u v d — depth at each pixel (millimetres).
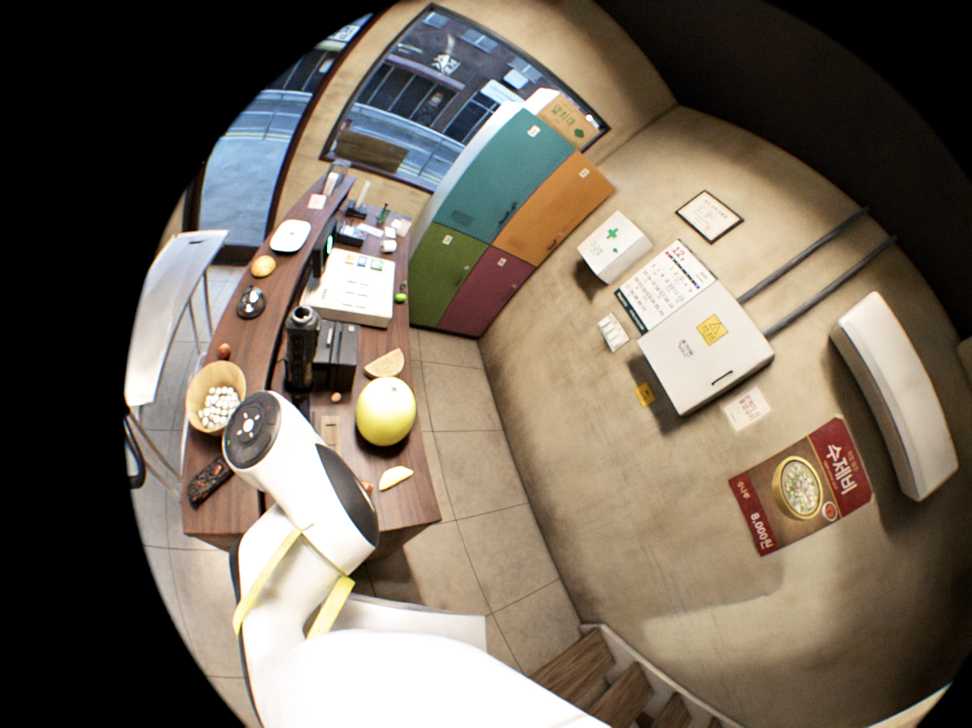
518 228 1538
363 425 478
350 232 680
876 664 421
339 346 478
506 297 2076
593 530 1599
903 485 563
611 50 646
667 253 1312
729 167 1023
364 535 171
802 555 884
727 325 1037
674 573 1271
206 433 159
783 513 966
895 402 542
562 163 1195
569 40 543
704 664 1082
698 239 1202
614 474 1521
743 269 1074
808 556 864
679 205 1248
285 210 724
